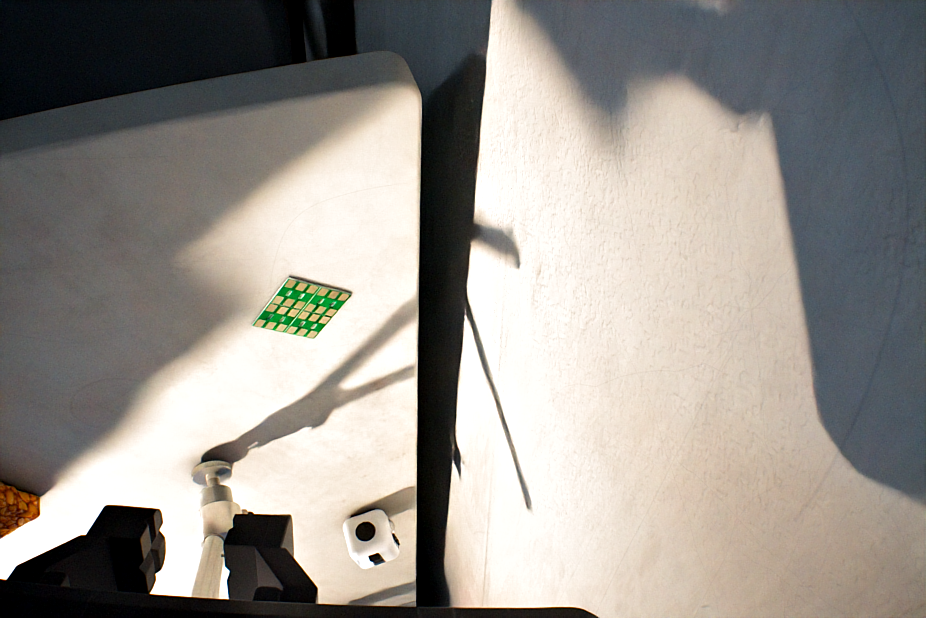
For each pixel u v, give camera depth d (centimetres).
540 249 32.9
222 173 31.3
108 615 14.8
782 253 17.4
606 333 28.1
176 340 38.1
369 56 31.7
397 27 49.5
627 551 30.3
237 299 37.2
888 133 13.5
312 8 89.4
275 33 58.9
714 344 21.1
